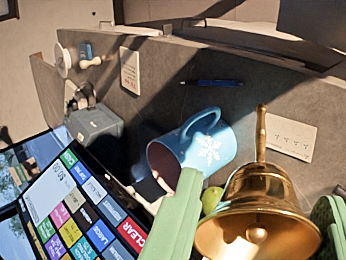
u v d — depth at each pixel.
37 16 1.560
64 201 0.461
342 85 0.245
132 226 0.377
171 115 0.523
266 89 0.328
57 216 0.440
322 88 0.264
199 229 0.114
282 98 0.314
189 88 0.448
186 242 0.086
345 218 0.096
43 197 0.489
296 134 0.317
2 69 1.539
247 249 0.132
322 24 0.267
